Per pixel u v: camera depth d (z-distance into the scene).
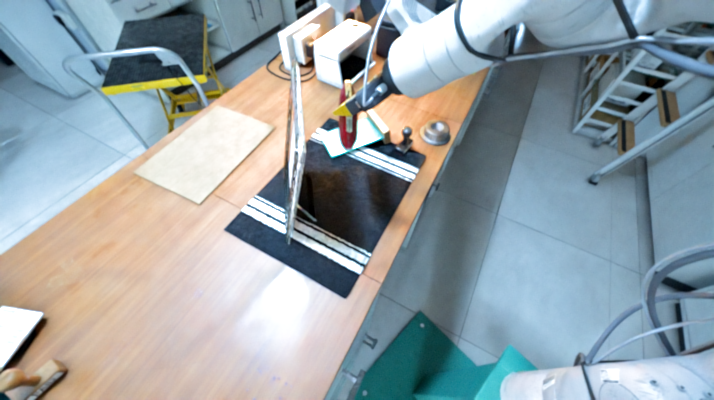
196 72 1.382
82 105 2.173
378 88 0.357
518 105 2.360
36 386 0.418
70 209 0.615
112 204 0.626
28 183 1.739
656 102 1.742
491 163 1.968
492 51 0.270
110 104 1.274
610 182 1.905
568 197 1.819
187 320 0.495
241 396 0.436
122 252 0.563
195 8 2.335
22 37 1.850
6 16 1.758
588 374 0.337
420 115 0.838
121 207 0.622
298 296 0.525
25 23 1.837
